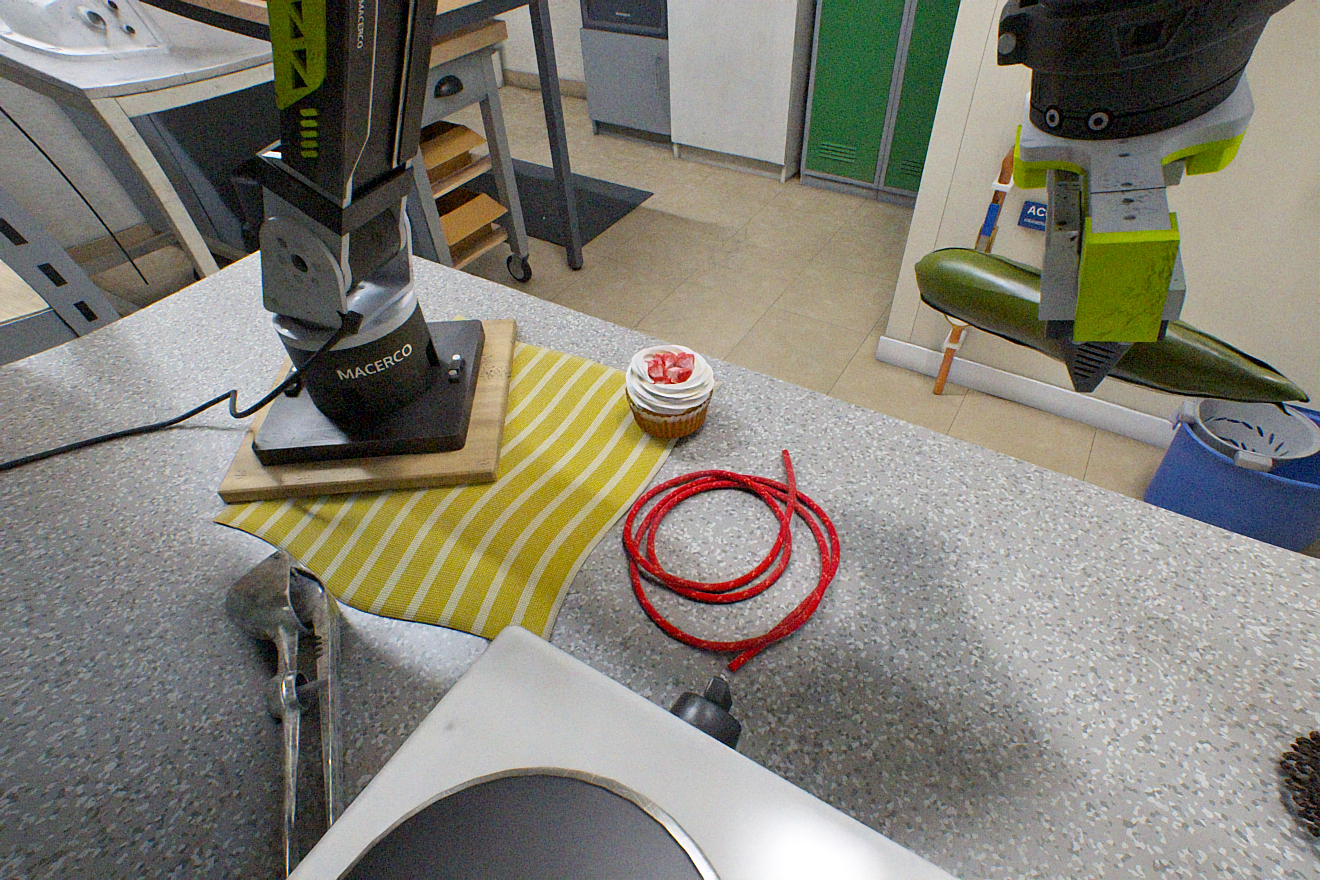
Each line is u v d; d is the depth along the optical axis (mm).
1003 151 1514
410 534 450
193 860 320
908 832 319
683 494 463
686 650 387
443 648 392
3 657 399
